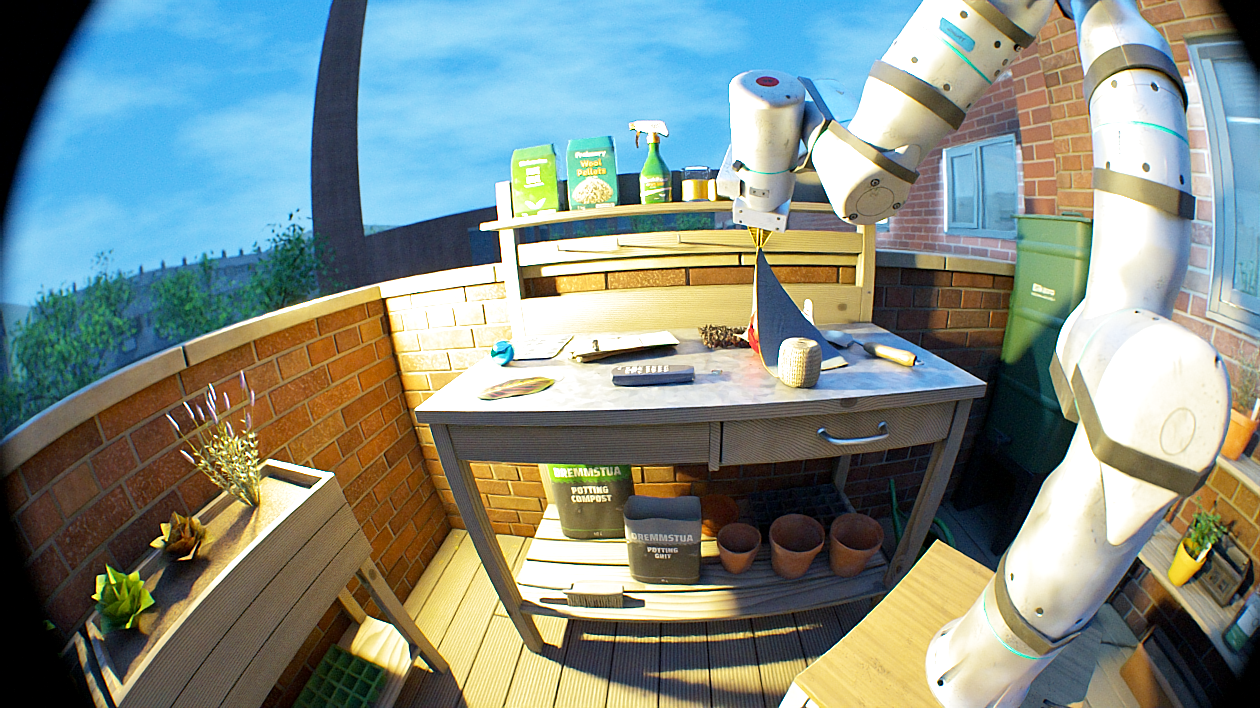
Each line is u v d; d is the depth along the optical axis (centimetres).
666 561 87.0
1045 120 77.3
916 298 103.3
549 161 82.5
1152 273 10.3
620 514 105.5
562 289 107.2
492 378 72.7
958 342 107.2
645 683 79.6
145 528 18.9
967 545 104.6
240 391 52.1
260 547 33.9
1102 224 14.2
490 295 108.3
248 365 55.0
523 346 94.1
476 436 63.8
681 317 103.0
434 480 133.4
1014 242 179.0
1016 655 15.8
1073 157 69.8
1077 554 13.1
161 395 29.4
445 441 63.9
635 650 90.7
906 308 105.2
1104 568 10.8
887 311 105.2
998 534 95.1
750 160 45.0
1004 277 98.3
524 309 103.7
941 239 266.8
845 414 59.6
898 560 73.9
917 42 20.4
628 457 63.6
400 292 106.5
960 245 241.9
